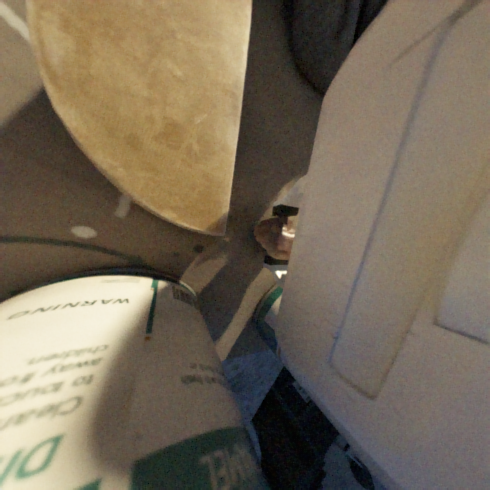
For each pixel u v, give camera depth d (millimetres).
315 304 63
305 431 1151
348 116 53
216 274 125
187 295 90
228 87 62
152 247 93
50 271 73
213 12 53
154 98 52
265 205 127
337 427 92
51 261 72
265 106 98
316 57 90
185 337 51
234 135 69
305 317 68
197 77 56
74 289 58
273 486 1031
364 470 1061
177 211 68
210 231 79
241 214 118
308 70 96
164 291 75
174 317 58
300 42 86
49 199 65
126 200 78
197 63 55
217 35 55
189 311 71
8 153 56
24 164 59
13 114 54
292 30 91
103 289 60
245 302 158
